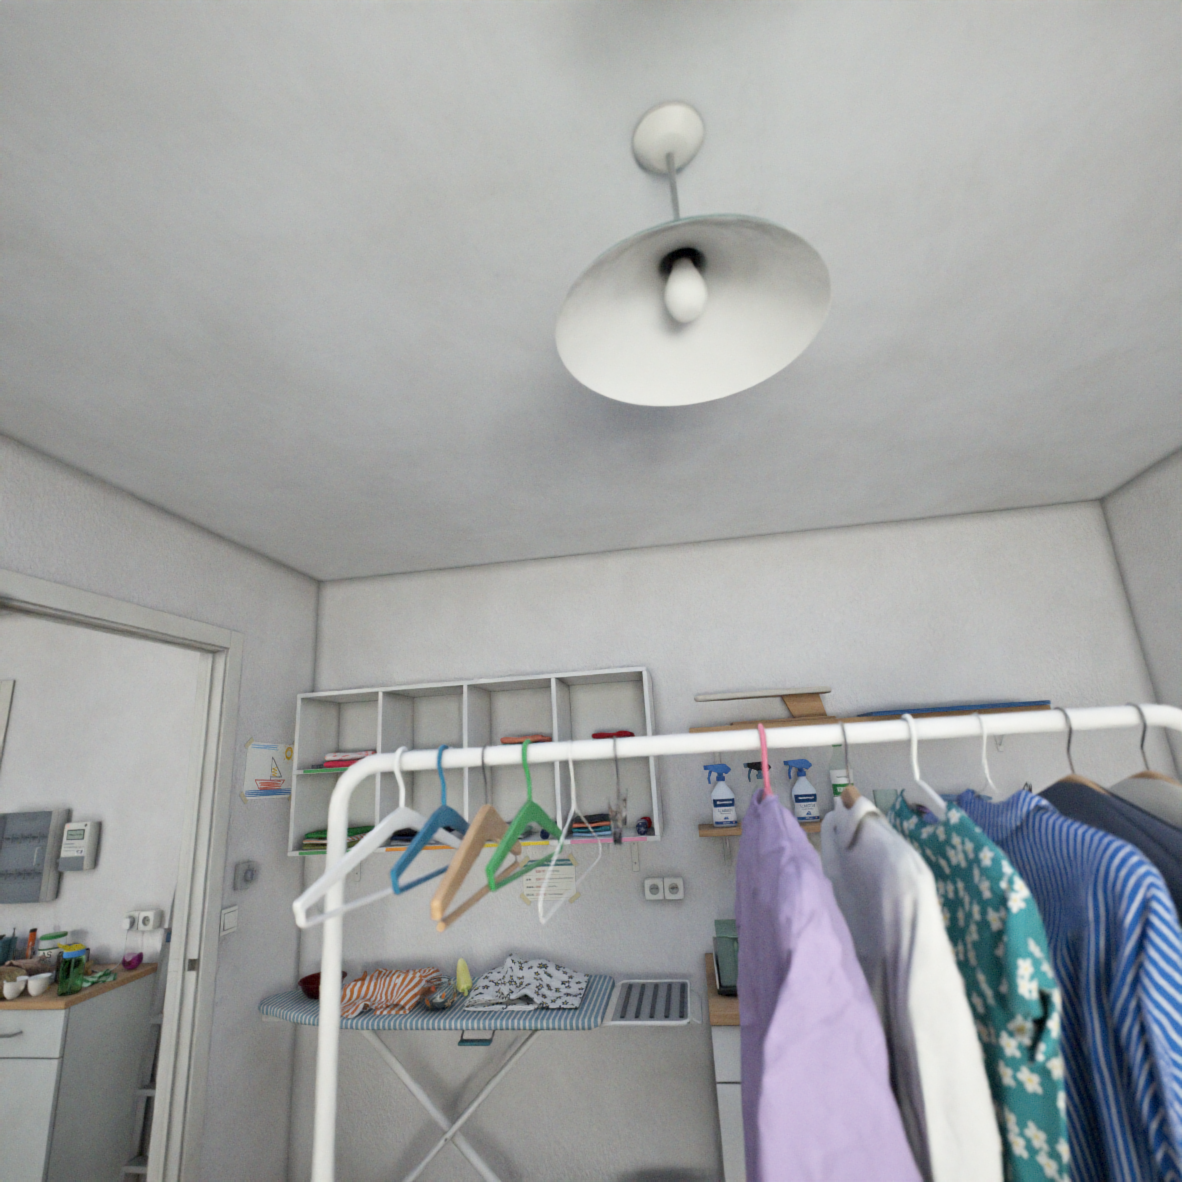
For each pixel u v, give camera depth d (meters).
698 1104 2.192
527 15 0.757
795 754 2.419
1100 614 2.372
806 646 2.510
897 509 2.441
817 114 0.897
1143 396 1.716
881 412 1.717
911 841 0.762
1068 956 0.601
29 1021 2.205
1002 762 2.303
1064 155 0.984
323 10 0.740
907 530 2.559
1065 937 0.599
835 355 1.454
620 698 2.569
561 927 2.399
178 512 2.080
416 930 2.478
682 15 0.767
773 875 0.624
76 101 0.822
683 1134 2.178
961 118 0.915
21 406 1.461
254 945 2.279
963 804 0.792
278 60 0.789
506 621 2.731
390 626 2.810
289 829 2.350
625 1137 2.202
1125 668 2.315
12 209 0.968
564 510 2.256
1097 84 0.878
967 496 2.352
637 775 2.485
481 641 2.727
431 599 2.811
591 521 2.376
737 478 2.078
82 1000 2.251
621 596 2.678
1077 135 0.952
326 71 0.804
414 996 2.042
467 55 0.796
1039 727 0.746
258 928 2.307
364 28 0.760
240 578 2.388
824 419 1.736
